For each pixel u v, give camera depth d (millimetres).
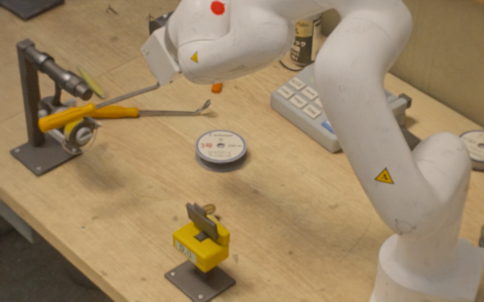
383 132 1296
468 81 1903
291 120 1906
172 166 1817
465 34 1863
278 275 1633
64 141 1694
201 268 1555
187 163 1824
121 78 2002
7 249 2720
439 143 1420
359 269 1646
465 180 1419
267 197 1764
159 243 1679
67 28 2123
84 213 1726
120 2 2198
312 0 1351
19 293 2609
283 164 1827
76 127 1691
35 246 2730
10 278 2645
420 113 1942
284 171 1814
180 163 1824
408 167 1315
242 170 1813
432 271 1515
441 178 1375
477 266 1549
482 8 1812
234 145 1827
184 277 1614
